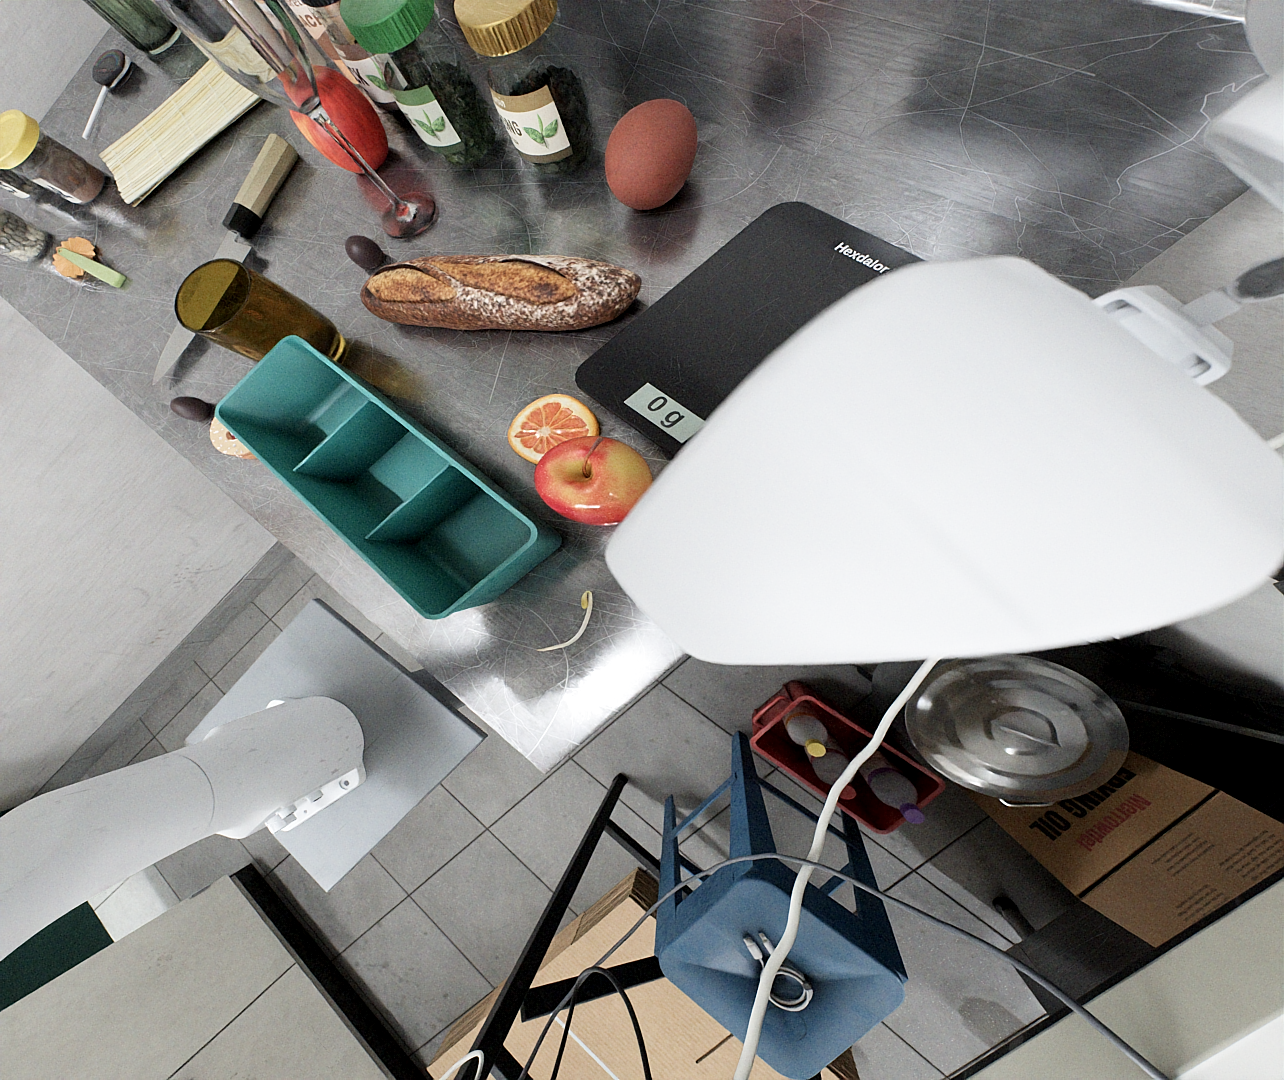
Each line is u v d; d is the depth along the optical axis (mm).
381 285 316
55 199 500
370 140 351
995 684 657
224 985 1062
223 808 371
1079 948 719
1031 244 251
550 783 1157
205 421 403
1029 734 635
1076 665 907
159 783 345
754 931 596
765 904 596
